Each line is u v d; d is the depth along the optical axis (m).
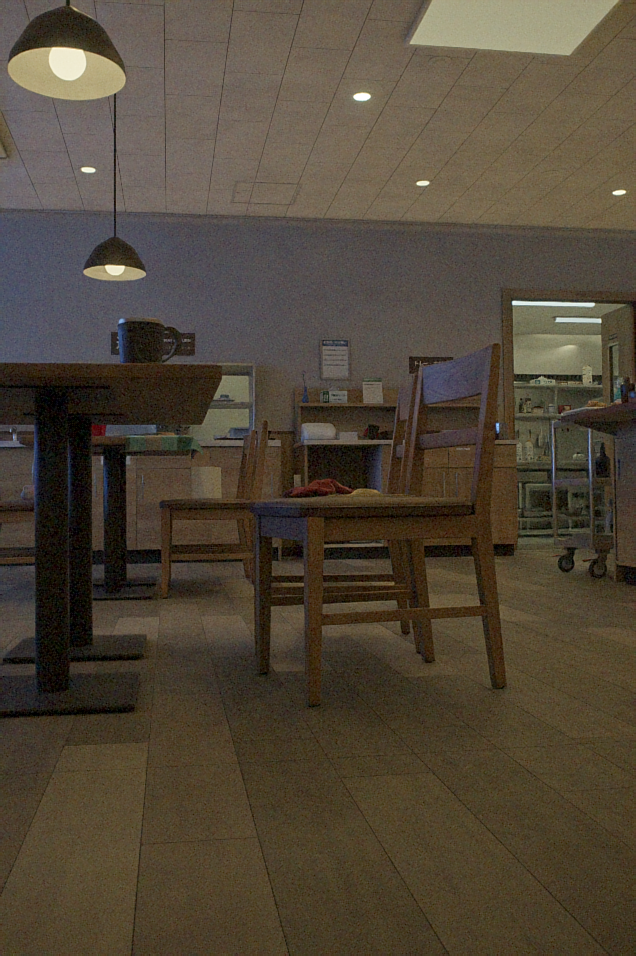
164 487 6.381
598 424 4.494
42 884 1.060
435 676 2.277
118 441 4.012
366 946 0.906
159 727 1.796
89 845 1.181
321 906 0.998
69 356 6.823
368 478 7.046
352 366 7.142
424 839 1.191
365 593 2.422
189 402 2.347
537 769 1.490
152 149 5.666
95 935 0.934
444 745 1.643
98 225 6.885
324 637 2.935
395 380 7.190
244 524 4.773
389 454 6.624
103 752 1.620
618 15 4.111
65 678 2.066
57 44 2.296
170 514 4.149
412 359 7.213
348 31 4.245
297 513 1.996
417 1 3.988
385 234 7.216
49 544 2.055
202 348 6.973
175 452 4.859
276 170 6.063
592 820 1.250
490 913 0.975
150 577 5.046
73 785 1.433
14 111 5.072
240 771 1.502
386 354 7.186
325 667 2.416
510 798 1.349
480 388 2.205
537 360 11.493
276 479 6.500
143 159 5.832
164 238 6.956
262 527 2.316
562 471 10.510
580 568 5.540
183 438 4.050
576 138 5.555
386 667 2.406
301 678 2.272
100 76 2.573
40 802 1.352
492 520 6.724
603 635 2.899
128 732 1.759
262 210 6.909
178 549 4.715
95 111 5.093
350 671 2.356
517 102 5.036
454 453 6.697
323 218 7.126
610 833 1.201
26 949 0.904
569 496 11.809
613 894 1.015
